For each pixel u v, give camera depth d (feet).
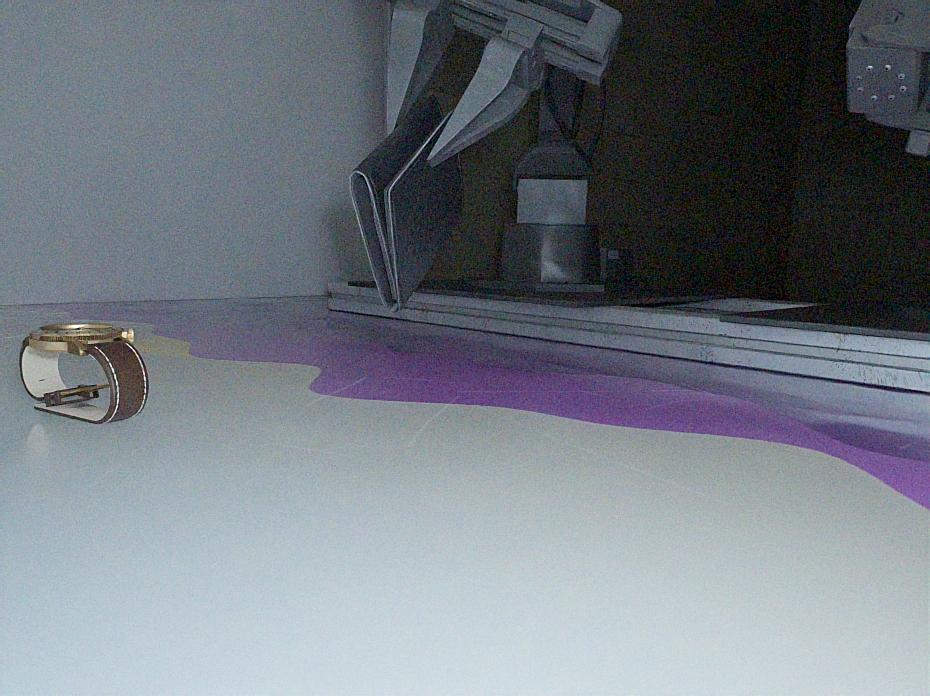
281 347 2.176
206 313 3.134
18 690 0.500
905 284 14.550
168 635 0.574
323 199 4.334
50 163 3.309
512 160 9.461
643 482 0.990
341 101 4.334
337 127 4.338
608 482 0.986
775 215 15.377
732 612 0.637
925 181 14.156
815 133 15.516
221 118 3.837
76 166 3.385
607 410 1.434
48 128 3.285
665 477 1.015
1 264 3.225
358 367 1.858
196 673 0.525
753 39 13.691
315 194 4.291
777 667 0.553
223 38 3.790
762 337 1.979
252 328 2.635
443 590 0.663
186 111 3.705
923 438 1.279
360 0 4.337
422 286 2.933
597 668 0.545
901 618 0.634
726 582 0.695
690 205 12.826
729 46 13.085
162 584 0.659
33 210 3.285
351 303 3.342
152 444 1.108
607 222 11.127
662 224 12.251
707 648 0.577
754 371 1.970
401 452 1.102
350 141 4.414
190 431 1.190
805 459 1.125
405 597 0.647
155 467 0.997
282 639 0.573
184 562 0.705
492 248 9.406
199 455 1.058
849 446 1.210
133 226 3.596
